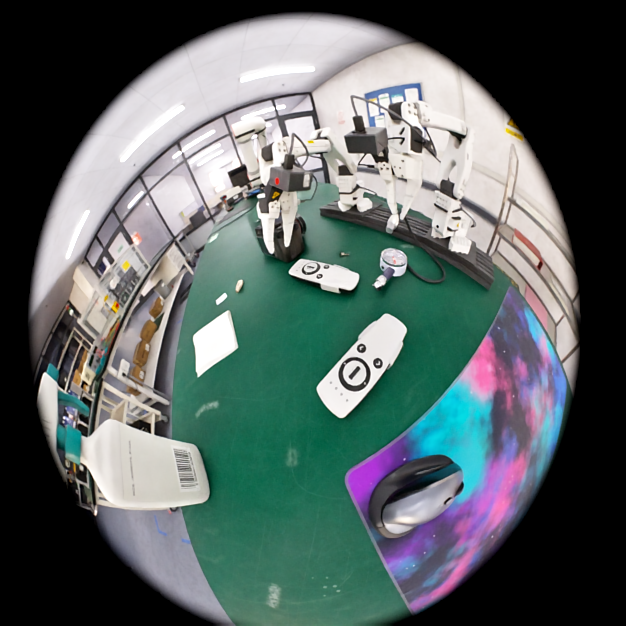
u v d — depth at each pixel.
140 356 1.227
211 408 0.218
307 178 0.153
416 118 0.073
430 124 0.073
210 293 0.410
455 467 0.081
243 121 0.520
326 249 0.373
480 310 0.179
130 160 0.752
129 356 2.008
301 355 0.234
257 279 0.374
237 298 0.355
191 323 0.360
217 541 0.093
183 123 1.028
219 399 0.224
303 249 0.384
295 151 0.177
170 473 0.103
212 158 4.530
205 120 1.384
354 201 0.379
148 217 3.416
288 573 0.066
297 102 2.107
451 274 0.239
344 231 0.408
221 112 1.405
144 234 3.686
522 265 0.498
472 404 0.120
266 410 0.201
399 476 0.110
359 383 0.169
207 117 1.317
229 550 0.086
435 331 0.194
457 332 0.179
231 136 1.972
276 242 0.344
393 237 0.346
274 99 1.615
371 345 0.193
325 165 3.187
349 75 0.781
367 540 0.082
